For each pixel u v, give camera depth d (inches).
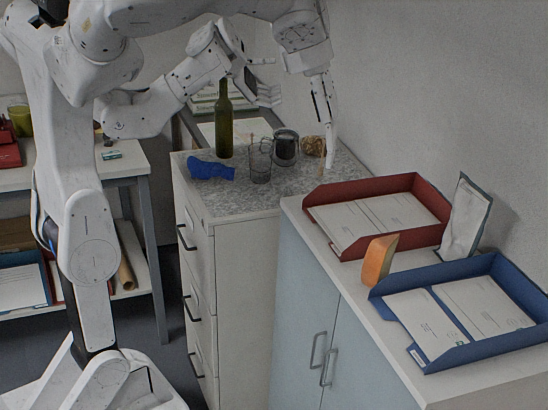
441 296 51.83
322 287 57.39
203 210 64.91
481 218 50.20
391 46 63.72
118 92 58.46
